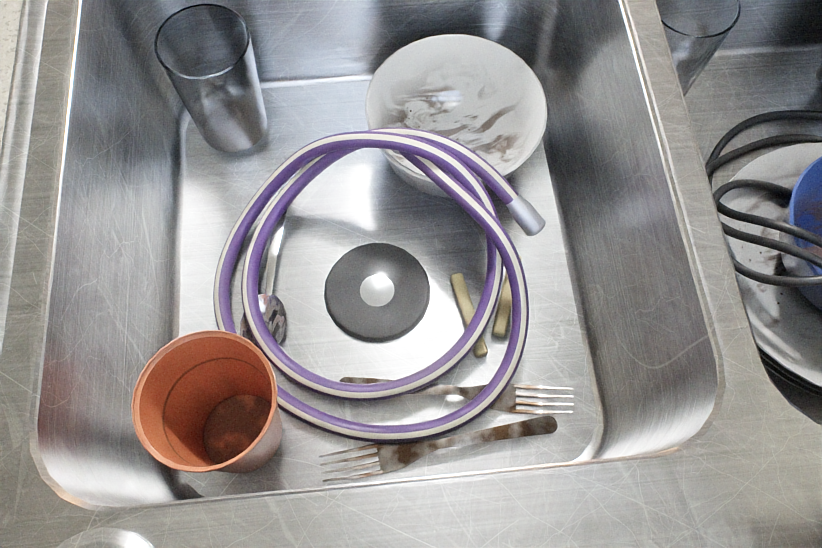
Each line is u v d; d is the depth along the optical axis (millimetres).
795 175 634
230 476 557
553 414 579
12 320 402
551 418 575
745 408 388
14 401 385
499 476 373
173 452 482
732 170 671
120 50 557
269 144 675
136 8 581
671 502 369
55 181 438
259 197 619
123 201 531
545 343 602
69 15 488
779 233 586
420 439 557
